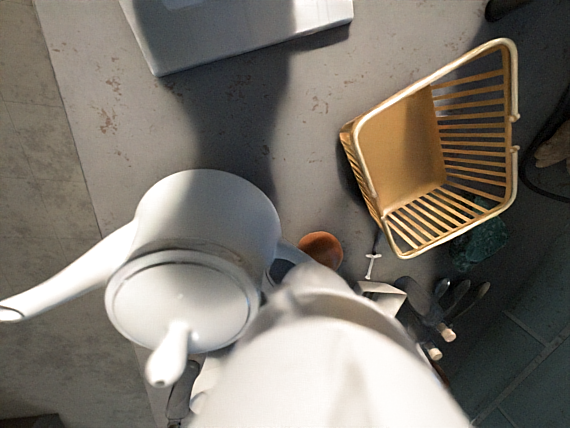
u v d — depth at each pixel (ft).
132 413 5.534
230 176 0.624
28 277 3.483
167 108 0.685
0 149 2.679
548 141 0.879
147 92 0.660
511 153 0.636
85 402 5.075
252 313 0.485
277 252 0.700
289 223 0.932
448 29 0.698
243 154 0.779
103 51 0.605
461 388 1.781
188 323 0.407
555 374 1.249
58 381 4.636
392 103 0.515
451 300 1.334
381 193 0.918
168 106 0.683
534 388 1.335
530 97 0.836
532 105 0.852
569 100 0.834
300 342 0.168
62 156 2.806
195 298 0.398
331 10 0.607
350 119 0.778
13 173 2.813
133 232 0.545
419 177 0.910
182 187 0.565
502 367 1.507
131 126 0.693
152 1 0.549
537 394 1.321
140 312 0.395
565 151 0.869
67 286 0.440
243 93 0.696
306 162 0.825
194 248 0.396
